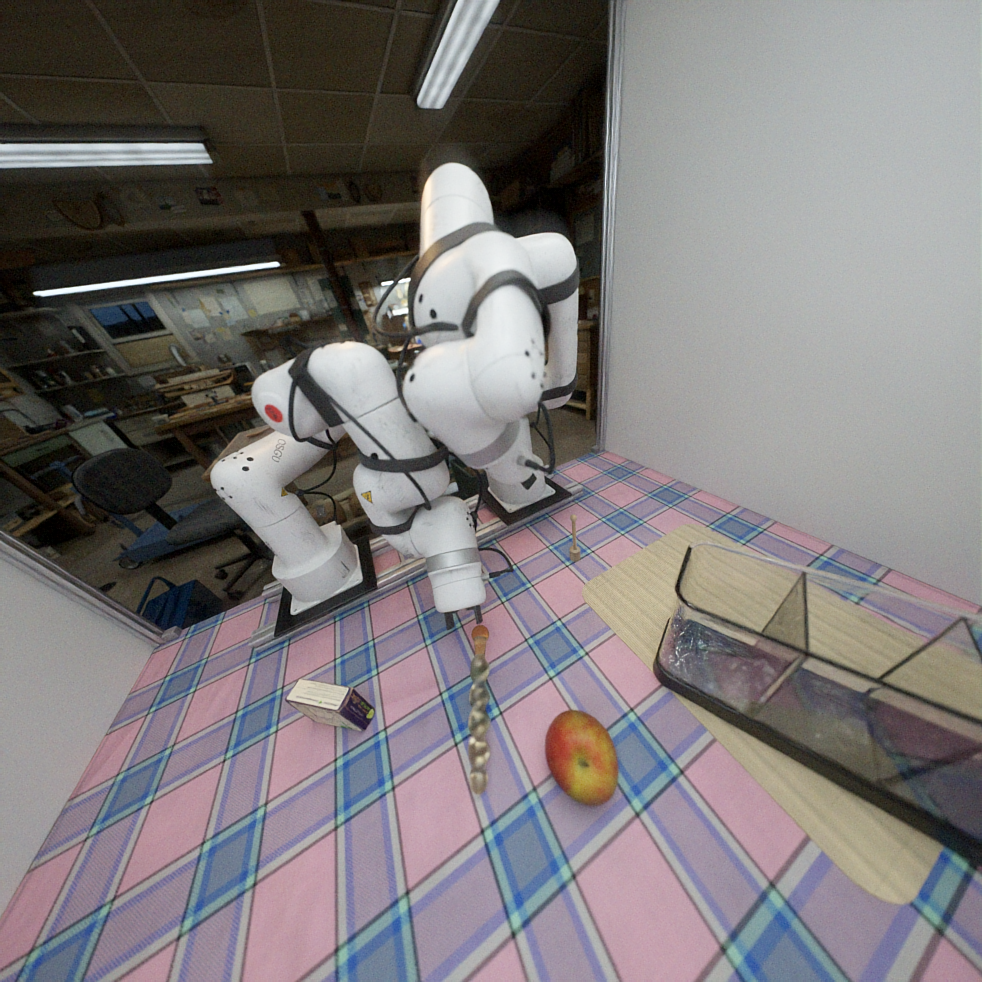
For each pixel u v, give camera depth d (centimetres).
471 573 38.5
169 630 55.8
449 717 37.2
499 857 27.1
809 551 47.7
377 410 29.6
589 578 50.9
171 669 50.5
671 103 44.0
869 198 32.6
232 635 54.3
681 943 22.1
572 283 36.3
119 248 321.7
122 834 33.3
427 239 27.0
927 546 38.9
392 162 265.8
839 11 29.9
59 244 285.7
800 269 39.2
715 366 52.8
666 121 45.3
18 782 34.0
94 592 47.9
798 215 37.5
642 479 72.3
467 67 178.6
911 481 37.9
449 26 141.1
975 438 32.6
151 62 137.3
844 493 44.2
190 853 31.0
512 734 34.6
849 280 36.0
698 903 23.4
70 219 209.9
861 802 25.9
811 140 34.4
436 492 36.1
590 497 70.0
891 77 28.9
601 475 77.0
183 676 48.9
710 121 41.1
